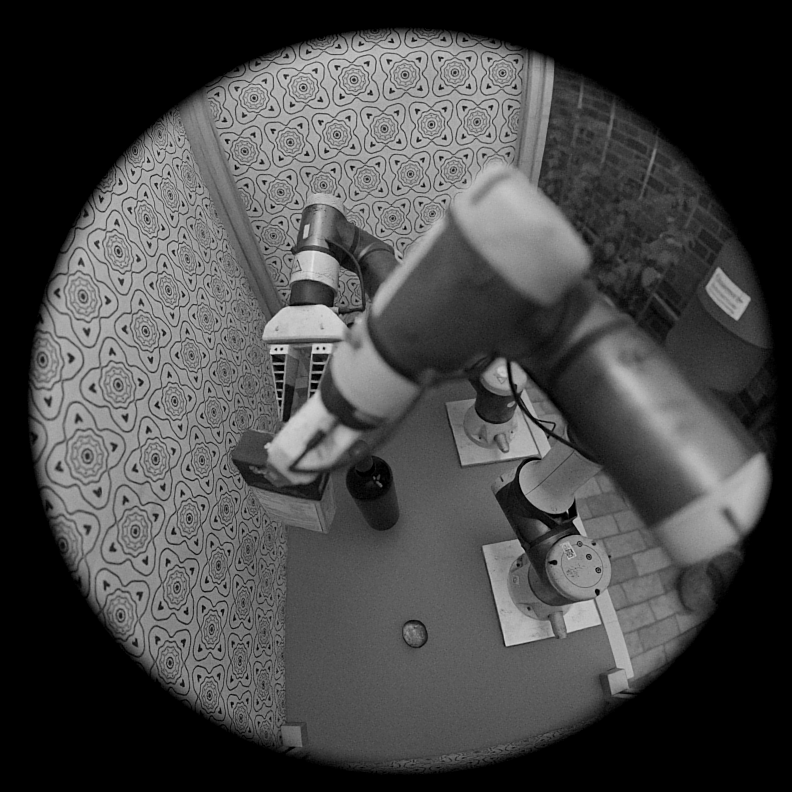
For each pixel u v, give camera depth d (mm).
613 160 1847
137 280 334
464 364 169
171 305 397
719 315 1012
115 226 296
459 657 538
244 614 454
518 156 556
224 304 549
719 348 1060
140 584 276
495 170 114
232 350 561
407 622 560
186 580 346
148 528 306
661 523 131
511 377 281
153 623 277
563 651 528
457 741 455
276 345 410
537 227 108
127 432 300
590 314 169
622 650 516
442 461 775
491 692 500
